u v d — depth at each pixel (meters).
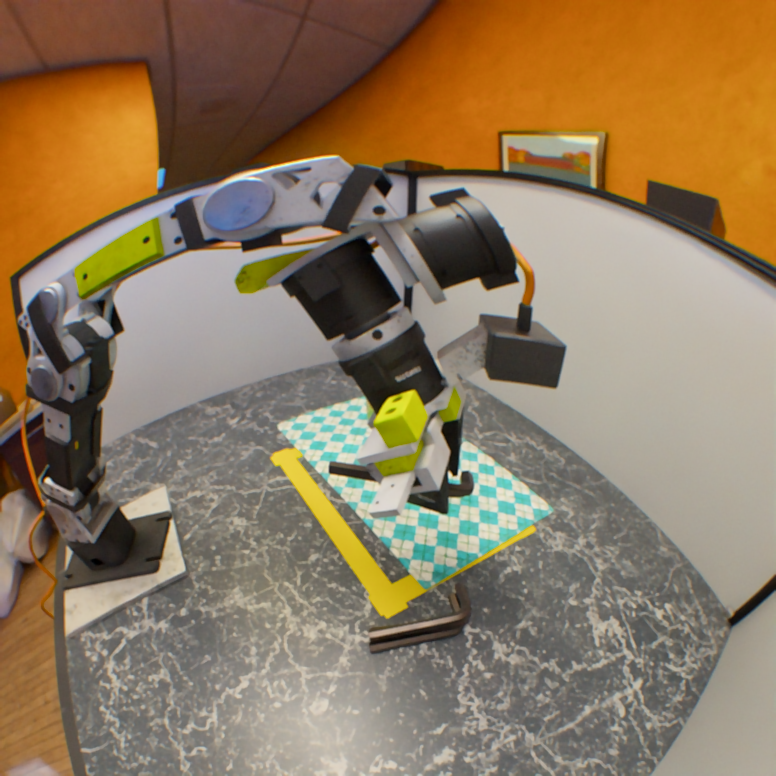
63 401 0.197
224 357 0.711
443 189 0.395
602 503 0.561
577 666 0.394
